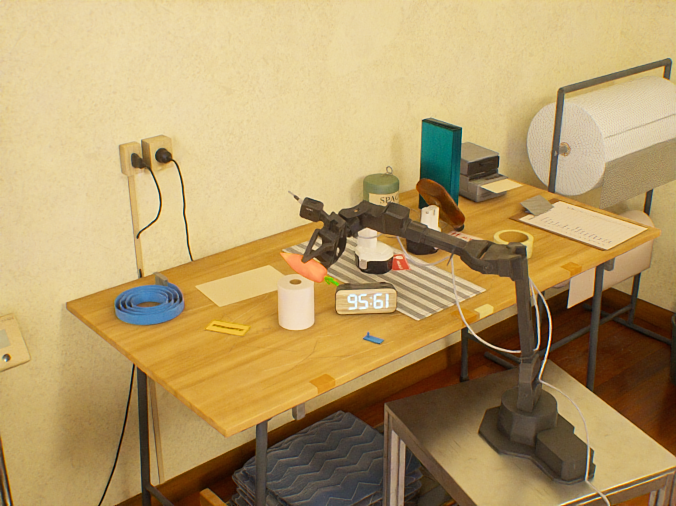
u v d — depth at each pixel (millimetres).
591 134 2926
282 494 2458
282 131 2591
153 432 2642
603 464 2022
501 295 2311
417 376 3342
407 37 2784
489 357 3479
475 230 2678
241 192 2567
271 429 2952
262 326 2178
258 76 2478
